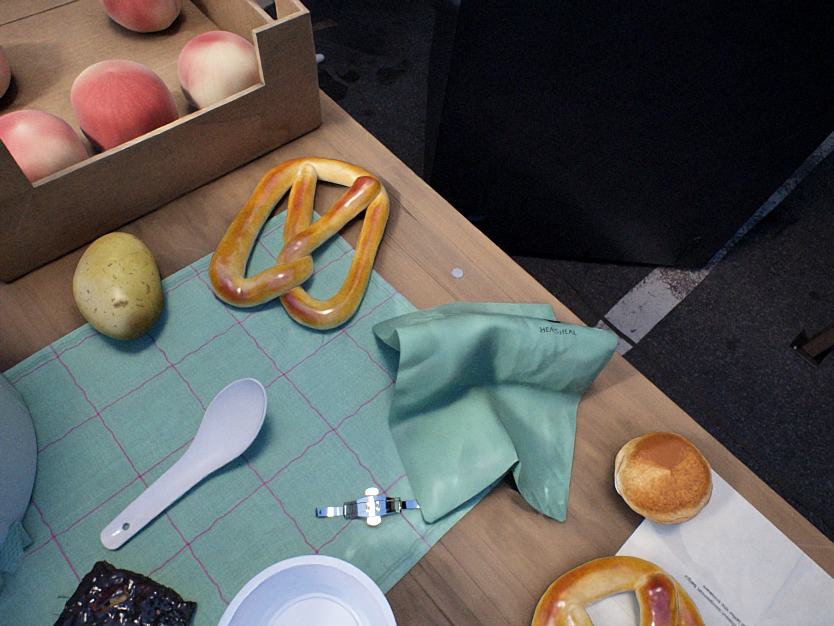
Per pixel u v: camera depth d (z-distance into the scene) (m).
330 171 0.500
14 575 0.336
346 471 0.387
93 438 0.382
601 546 0.380
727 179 1.215
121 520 0.354
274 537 0.362
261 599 0.315
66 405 0.391
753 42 0.941
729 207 1.290
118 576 0.327
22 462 0.348
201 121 0.445
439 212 0.510
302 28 0.455
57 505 0.359
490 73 1.014
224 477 0.378
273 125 0.504
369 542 0.366
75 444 0.379
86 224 0.442
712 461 0.418
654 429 0.426
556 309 0.471
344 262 0.473
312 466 0.387
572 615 0.341
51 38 0.561
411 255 0.484
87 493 0.365
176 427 0.391
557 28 0.935
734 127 1.094
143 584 0.326
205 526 0.362
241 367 0.417
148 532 0.357
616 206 1.304
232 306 0.442
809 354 1.429
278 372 0.418
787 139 1.114
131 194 0.450
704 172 1.200
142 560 0.349
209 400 0.403
